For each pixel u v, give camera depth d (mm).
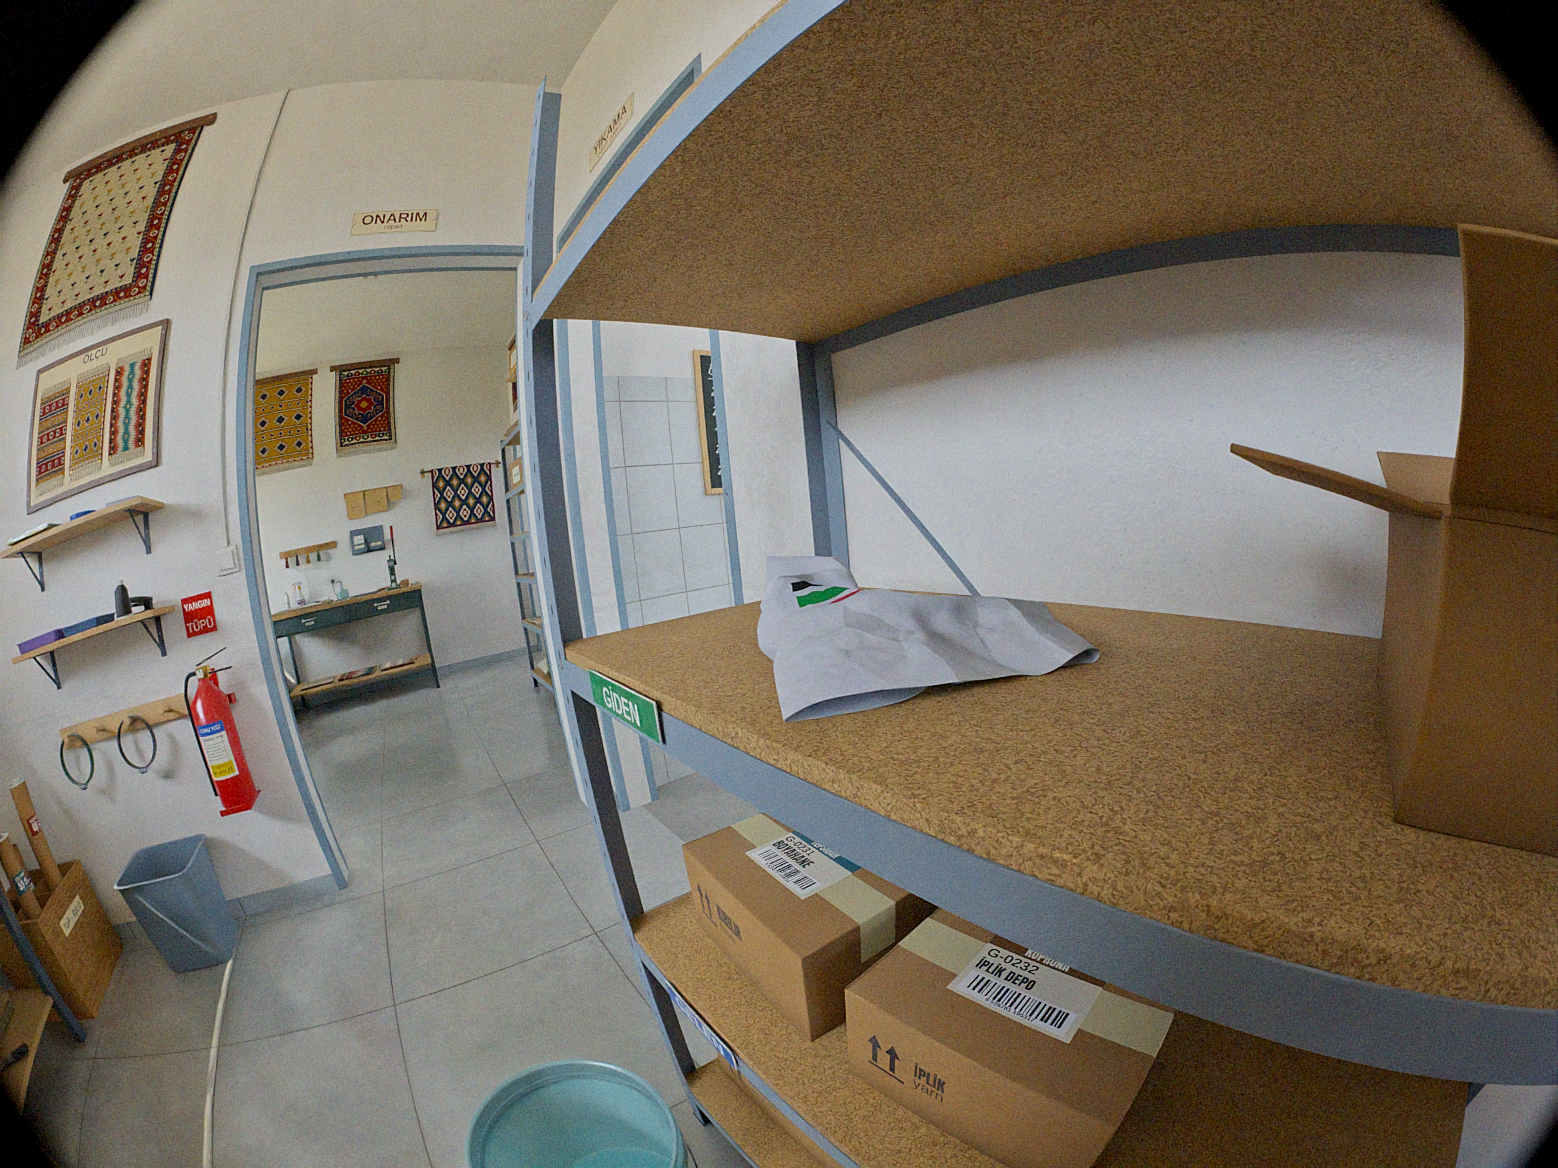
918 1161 305
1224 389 366
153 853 851
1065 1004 325
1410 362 212
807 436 762
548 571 537
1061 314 470
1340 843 115
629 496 1955
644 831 1824
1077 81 177
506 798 2088
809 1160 566
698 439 2104
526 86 1320
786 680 325
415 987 1014
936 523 664
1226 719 224
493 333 4038
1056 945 158
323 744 2737
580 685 521
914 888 210
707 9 704
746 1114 658
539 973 1131
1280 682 253
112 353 612
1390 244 180
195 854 892
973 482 609
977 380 570
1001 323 526
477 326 3787
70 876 514
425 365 3943
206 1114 369
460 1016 950
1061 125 224
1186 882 127
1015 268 471
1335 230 219
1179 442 415
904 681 304
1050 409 512
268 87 610
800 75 198
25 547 422
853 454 745
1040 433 529
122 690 826
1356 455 281
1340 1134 154
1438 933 60
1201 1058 318
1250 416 354
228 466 1041
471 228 1392
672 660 459
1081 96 190
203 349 884
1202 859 135
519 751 2594
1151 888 131
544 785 2206
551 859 1651
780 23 151
